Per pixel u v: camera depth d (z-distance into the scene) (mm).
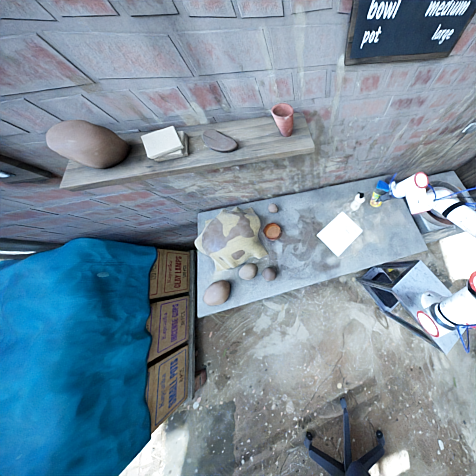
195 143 445
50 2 246
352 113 578
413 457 1153
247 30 325
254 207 946
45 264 679
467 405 1278
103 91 355
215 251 729
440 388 1307
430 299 774
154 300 1213
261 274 814
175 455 1082
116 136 387
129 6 266
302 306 1460
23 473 519
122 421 728
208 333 1342
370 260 875
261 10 306
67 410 593
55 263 686
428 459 1154
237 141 457
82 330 674
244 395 1216
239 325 1377
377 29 368
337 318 1443
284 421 1179
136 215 811
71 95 347
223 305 754
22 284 655
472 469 1150
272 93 448
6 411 540
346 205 990
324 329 1404
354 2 320
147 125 440
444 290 843
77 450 592
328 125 603
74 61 305
